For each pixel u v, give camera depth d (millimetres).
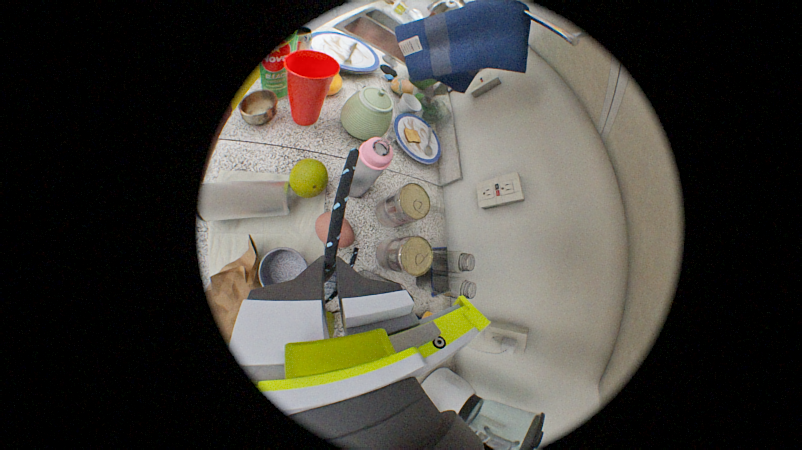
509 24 90
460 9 83
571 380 151
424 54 178
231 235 84
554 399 156
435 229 436
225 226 76
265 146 124
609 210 169
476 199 400
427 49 169
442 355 55
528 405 196
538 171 277
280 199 127
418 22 109
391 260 237
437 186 469
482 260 380
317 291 51
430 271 394
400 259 215
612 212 164
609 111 98
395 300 68
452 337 68
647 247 82
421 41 150
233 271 71
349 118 207
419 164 418
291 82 81
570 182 227
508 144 327
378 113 218
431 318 81
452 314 86
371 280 79
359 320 52
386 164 182
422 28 121
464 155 431
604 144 157
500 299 333
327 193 224
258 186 100
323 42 132
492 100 348
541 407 168
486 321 86
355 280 74
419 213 259
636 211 107
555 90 210
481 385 325
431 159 425
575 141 207
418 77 228
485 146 377
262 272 103
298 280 51
